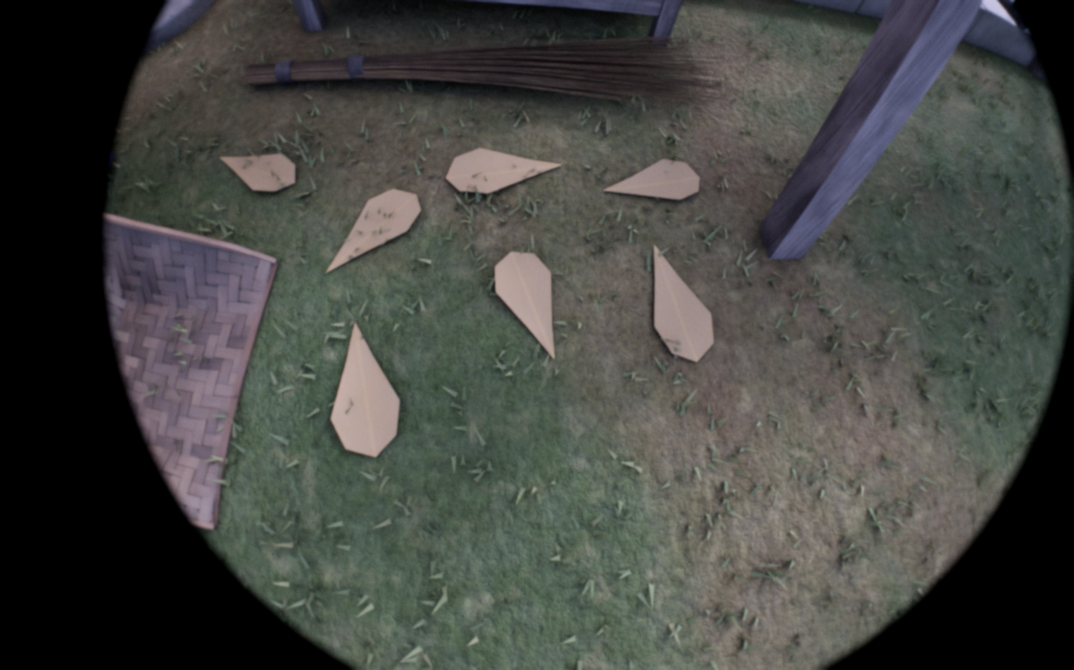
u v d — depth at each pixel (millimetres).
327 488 464
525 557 465
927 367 661
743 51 999
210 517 411
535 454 522
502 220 668
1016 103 1178
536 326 598
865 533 522
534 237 670
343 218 636
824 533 518
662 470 534
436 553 452
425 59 761
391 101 762
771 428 579
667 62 931
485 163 717
